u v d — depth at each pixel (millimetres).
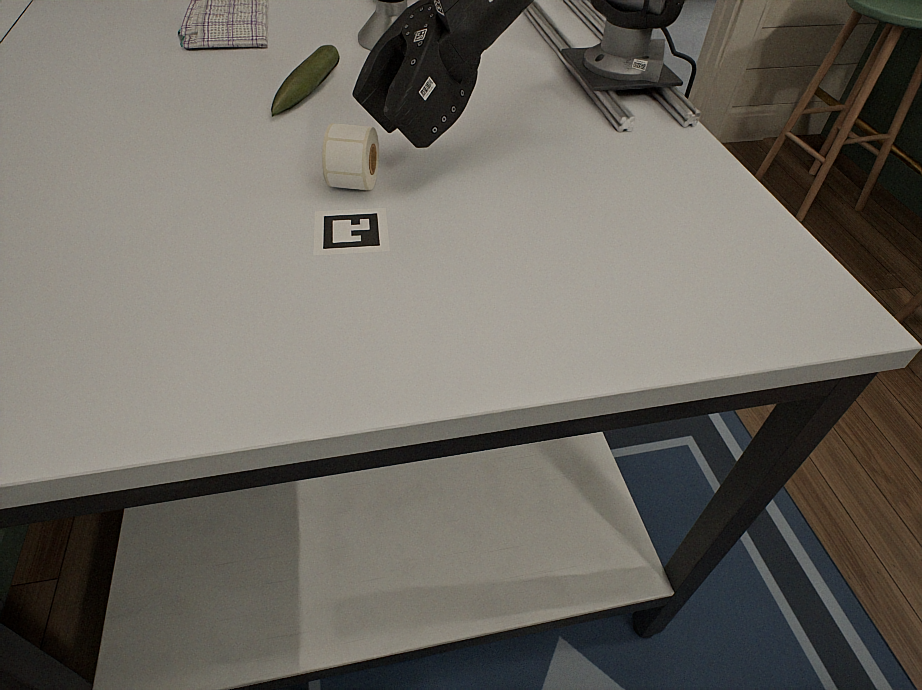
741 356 520
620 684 1067
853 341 536
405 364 502
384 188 679
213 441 445
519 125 790
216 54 912
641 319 547
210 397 472
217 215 635
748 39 2117
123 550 969
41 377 480
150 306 539
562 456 1115
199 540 984
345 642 885
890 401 1531
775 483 715
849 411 1505
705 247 623
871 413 1502
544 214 654
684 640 1120
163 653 868
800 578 1207
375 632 896
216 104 803
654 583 959
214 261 584
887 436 1456
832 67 2276
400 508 1034
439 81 611
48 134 737
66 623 1110
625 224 646
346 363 500
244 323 528
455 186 686
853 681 1082
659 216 659
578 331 534
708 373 505
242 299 549
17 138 728
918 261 1929
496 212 654
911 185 2113
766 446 684
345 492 1051
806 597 1182
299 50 932
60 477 422
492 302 556
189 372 489
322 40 961
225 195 660
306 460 467
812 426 626
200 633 887
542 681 1066
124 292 550
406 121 609
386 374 494
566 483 1077
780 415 655
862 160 2300
